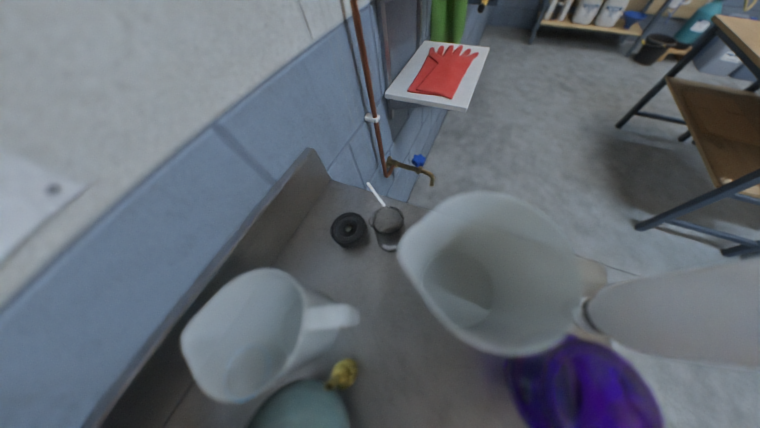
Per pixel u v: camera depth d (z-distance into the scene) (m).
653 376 0.904
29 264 0.149
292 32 0.299
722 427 0.794
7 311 0.144
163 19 0.178
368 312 0.327
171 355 0.252
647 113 1.573
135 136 0.186
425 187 1.539
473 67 0.654
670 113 1.802
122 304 0.211
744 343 0.120
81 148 0.158
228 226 0.301
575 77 2.172
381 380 0.282
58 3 0.127
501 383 0.271
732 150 0.983
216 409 0.274
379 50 0.534
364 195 0.445
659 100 1.905
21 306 0.149
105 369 0.211
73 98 0.147
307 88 0.358
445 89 0.581
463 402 0.264
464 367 0.283
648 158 1.551
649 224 1.184
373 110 0.540
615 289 0.214
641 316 0.179
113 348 0.213
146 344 0.233
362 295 0.341
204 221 0.268
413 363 0.290
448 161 1.657
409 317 0.320
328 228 0.410
